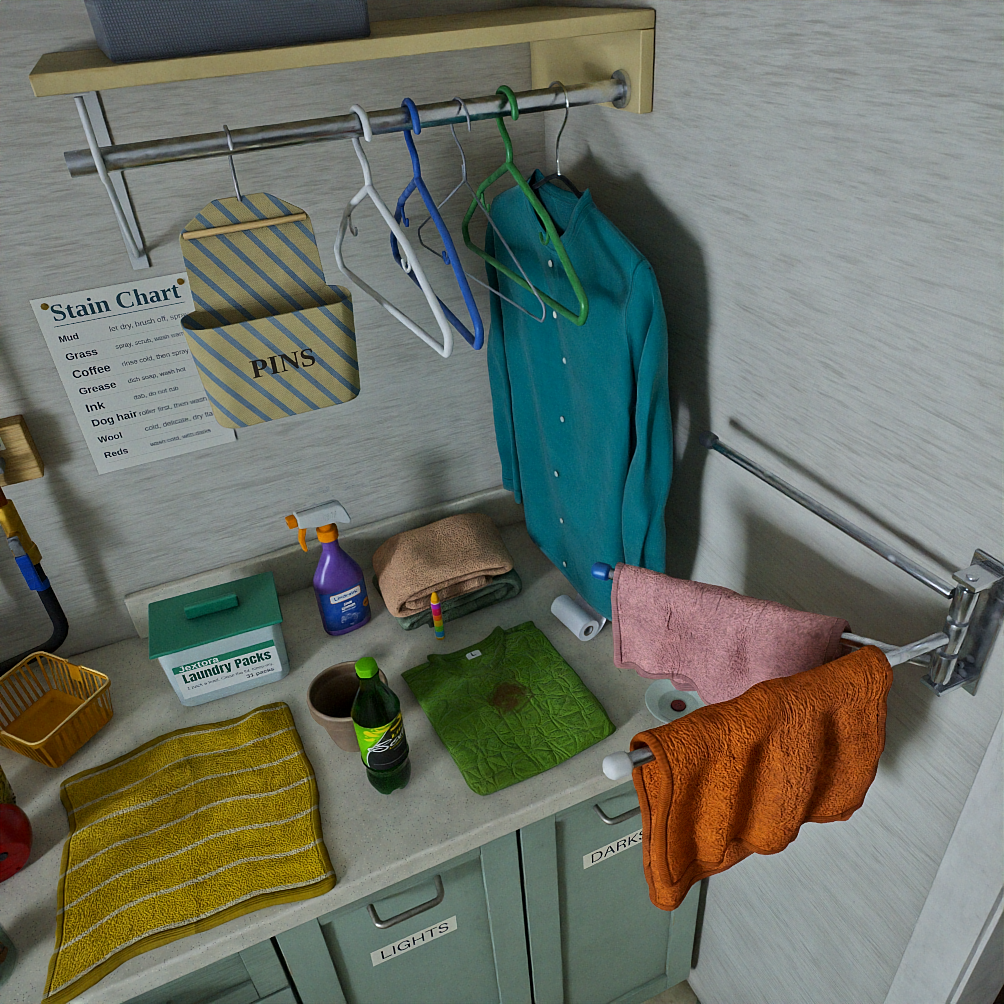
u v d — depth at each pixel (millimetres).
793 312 867
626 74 989
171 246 1137
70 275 1103
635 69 973
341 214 1209
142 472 1279
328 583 1316
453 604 1380
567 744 1142
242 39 808
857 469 843
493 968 1311
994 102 606
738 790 694
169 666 1203
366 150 1179
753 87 831
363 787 1120
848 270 781
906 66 665
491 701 1222
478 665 1292
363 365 1342
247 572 1423
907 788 907
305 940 1060
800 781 711
